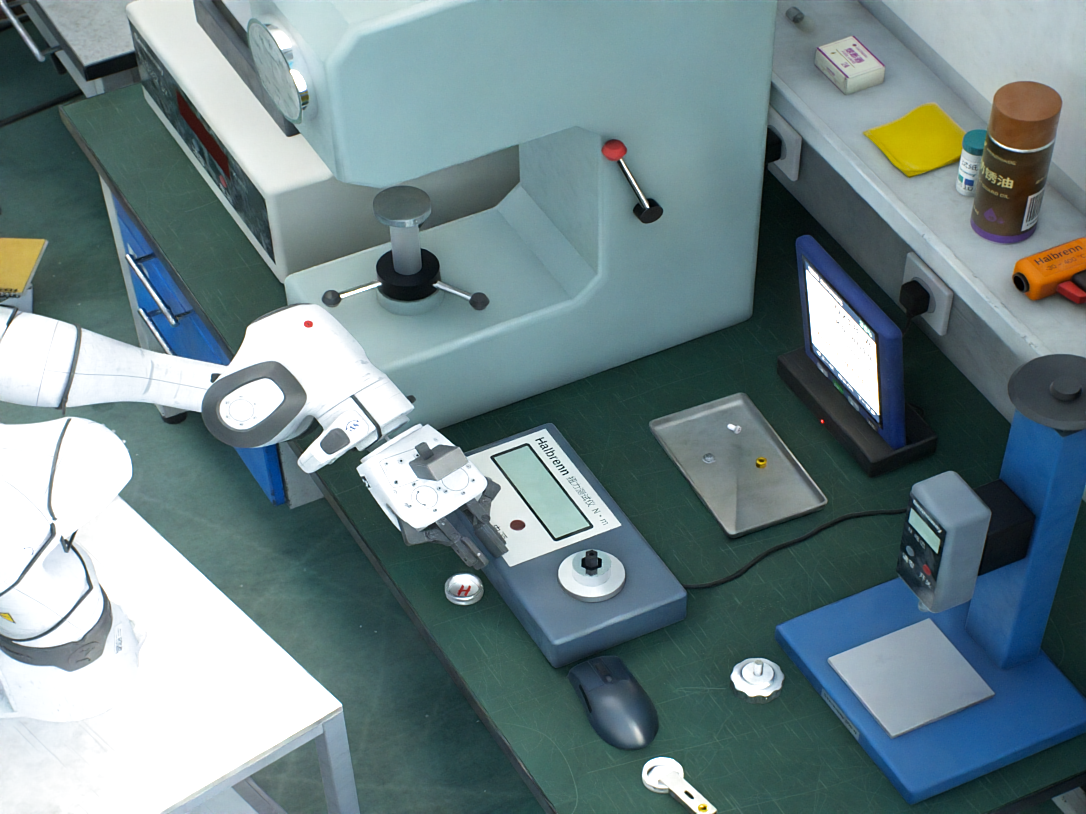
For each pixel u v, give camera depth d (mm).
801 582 2858
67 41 3437
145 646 2822
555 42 2568
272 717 2758
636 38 2618
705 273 2996
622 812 2664
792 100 2834
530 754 2713
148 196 3279
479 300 2872
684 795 2657
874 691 2704
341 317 2924
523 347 2951
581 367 3034
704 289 3020
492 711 2750
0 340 2753
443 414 2984
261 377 2709
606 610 2758
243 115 3094
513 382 2996
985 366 2995
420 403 2947
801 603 2839
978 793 2674
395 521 2740
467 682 2775
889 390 2835
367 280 2962
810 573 2866
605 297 2945
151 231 3238
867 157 2780
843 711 2702
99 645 2694
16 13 3938
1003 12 2668
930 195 2740
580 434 3006
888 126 2802
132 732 2748
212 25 3142
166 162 3321
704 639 2808
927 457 2975
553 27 2550
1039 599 2626
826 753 2709
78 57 3416
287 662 2805
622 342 3031
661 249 2921
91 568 2636
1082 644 2797
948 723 2686
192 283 3176
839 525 2911
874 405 2905
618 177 2783
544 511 2848
